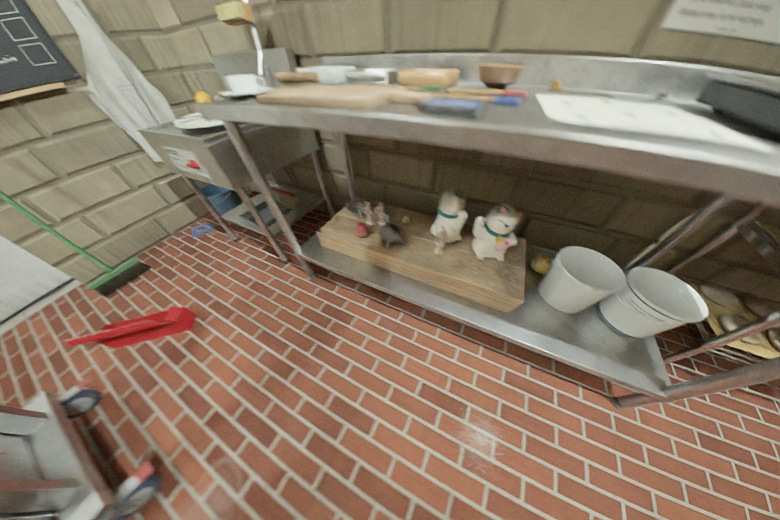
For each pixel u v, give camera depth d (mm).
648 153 248
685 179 246
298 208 1369
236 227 1594
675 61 507
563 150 287
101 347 936
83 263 1168
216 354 917
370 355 908
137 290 1179
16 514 370
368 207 967
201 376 852
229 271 1272
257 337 972
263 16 883
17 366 860
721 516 519
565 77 613
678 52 494
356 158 1212
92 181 1110
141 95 1130
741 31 417
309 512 585
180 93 1331
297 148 1102
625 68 544
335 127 424
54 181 986
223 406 777
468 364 872
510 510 578
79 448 556
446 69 677
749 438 638
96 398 757
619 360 663
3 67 734
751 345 610
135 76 1099
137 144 1230
